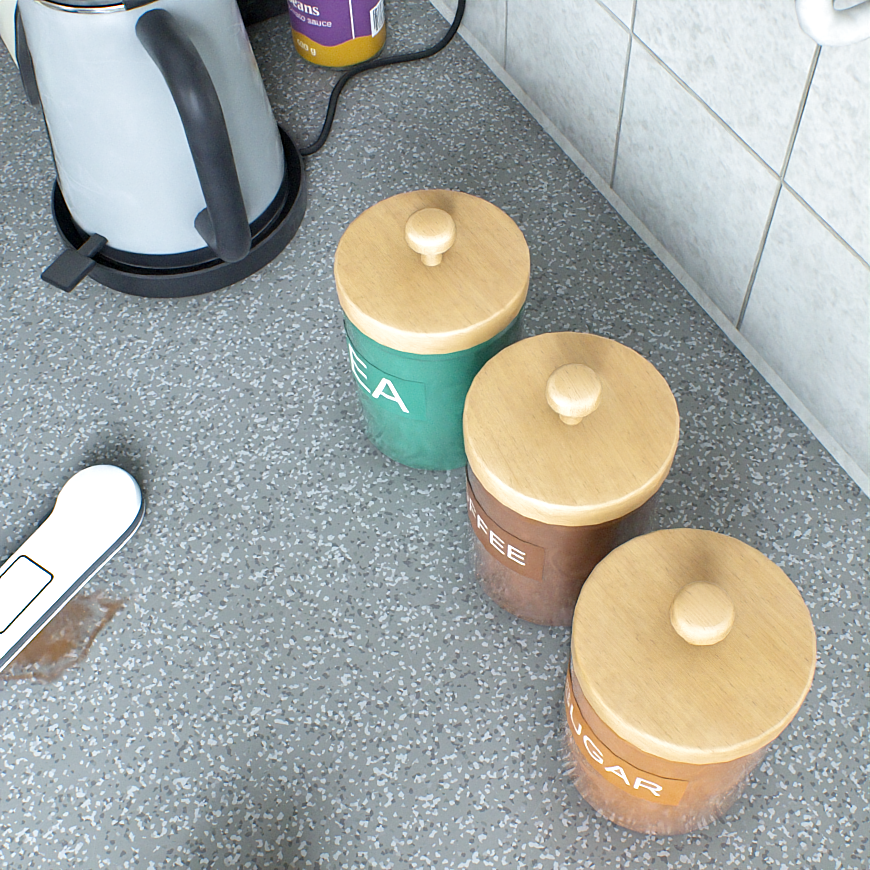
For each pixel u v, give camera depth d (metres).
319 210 0.852
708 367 0.766
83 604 0.684
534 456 0.570
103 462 0.738
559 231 0.835
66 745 0.638
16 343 0.792
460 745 0.633
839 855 0.595
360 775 0.625
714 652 0.512
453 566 0.692
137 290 0.804
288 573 0.692
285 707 0.647
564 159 0.875
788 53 0.610
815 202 0.643
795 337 0.718
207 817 0.614
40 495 0.725
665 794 0.544
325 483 0.725
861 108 0.578
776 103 0.637
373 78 0.930
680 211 0.776
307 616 0.676
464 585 0.685
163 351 0.785
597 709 0.511
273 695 0.651
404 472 0.728
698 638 0.492
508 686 0.650
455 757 0.629
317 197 0.860
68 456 0.741
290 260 0.826
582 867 0.596
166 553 0.701
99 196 0.758
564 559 0.598
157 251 0.787
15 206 0.863
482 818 0.611
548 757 0.628
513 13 0.868
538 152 0.880
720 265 0.760
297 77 0.933
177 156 0.732
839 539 0.695
